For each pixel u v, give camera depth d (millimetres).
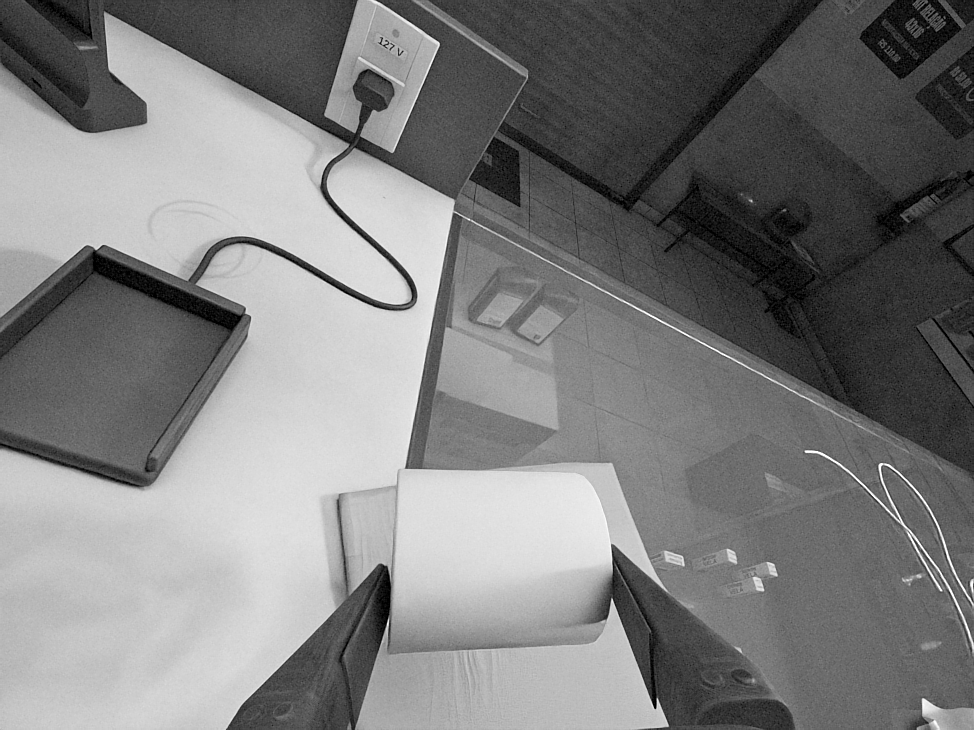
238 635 233
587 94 2799
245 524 261
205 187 372
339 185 455
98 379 252
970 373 2764
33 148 316
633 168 3123
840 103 2792
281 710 114
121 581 222
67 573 214
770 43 2539
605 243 2867
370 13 404
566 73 2718
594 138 2986
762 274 3775
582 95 2803
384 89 428
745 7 2446
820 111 2831
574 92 2792
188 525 247
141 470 239
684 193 3285
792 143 2984
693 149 3049
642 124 2908
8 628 196
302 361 333
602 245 2831
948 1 2401
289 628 245
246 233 368
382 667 254
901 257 3356
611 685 317
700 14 2476
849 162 3054
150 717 203
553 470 393
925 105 2772
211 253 334
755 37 2540
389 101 434
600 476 417
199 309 294
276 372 318
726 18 2482
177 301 291
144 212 333
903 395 3038
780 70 2680
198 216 354
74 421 236
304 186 429
